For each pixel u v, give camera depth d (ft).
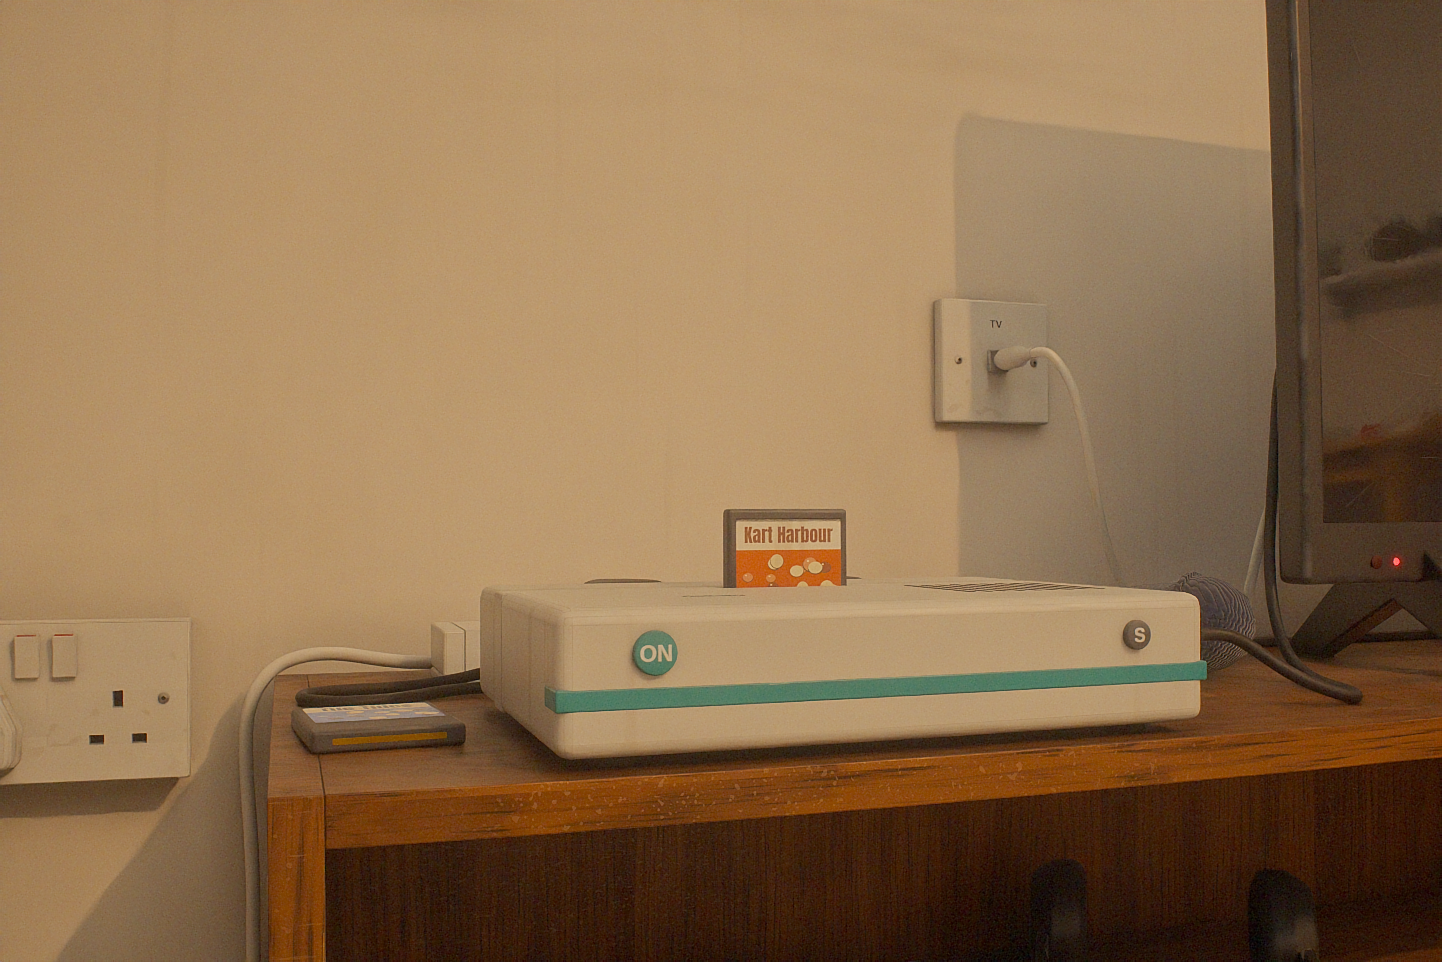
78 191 2.457
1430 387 2.430
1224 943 2.899
